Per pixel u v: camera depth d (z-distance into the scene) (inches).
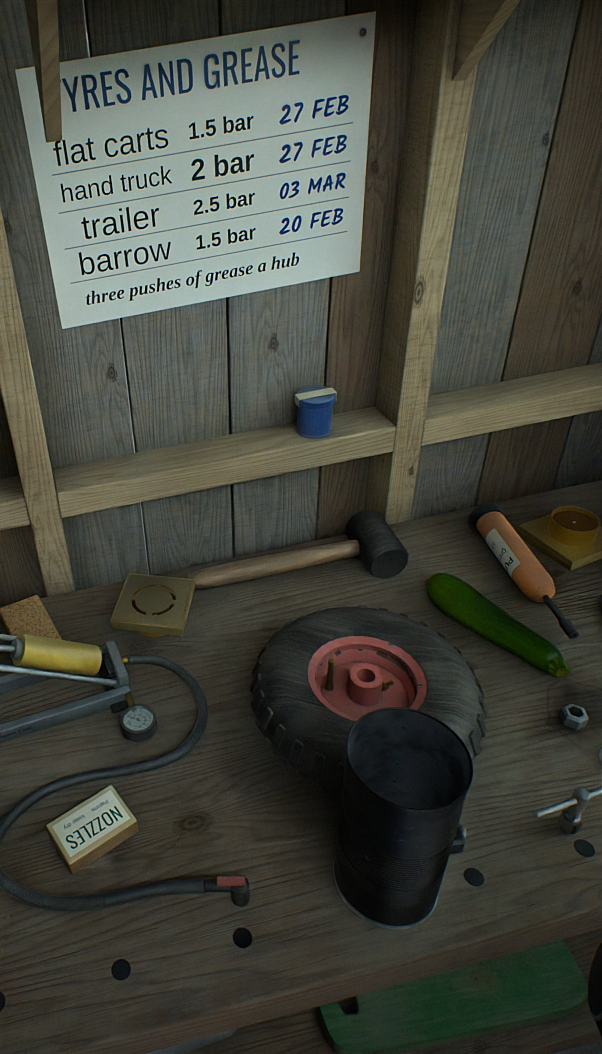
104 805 31.75
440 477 49.17
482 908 27.56
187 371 41.16
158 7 31.28
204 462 41.73
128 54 31.96
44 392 40.21
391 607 40.68
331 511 49.00
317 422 41.93
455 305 42.08
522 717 34.09
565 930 27.64
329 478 47.40
